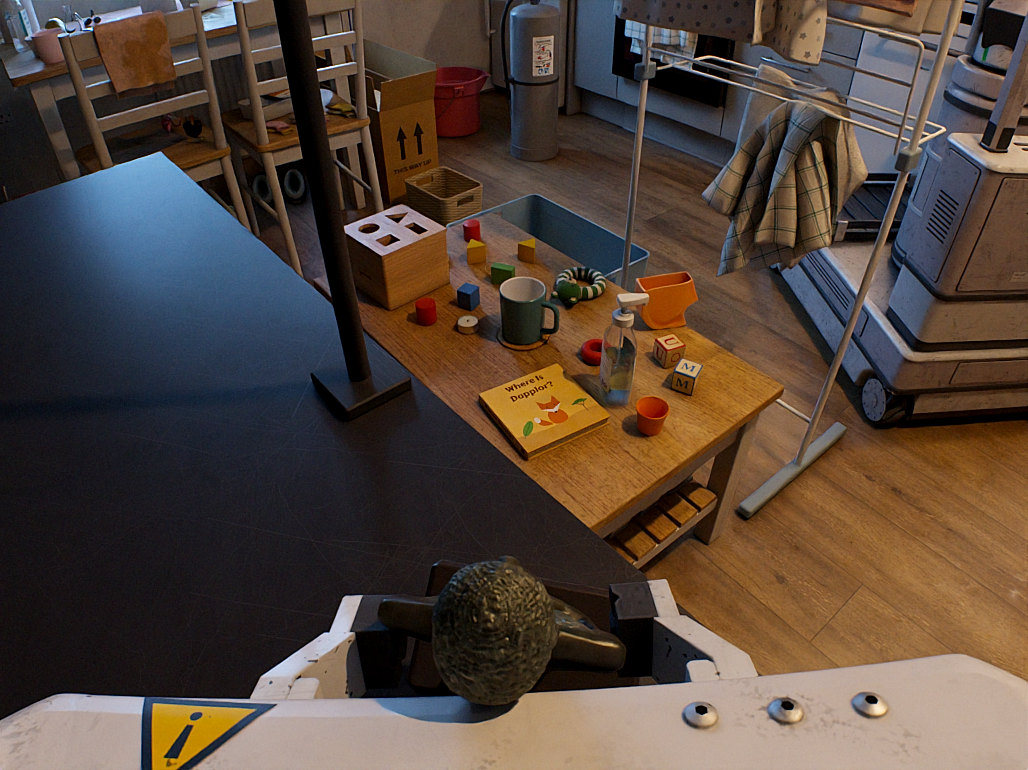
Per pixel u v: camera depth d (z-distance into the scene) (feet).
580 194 8.584
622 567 1.335
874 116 3.308
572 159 9.466
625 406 3.523
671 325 4.030
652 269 7.164
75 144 8.242
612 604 0.539
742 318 6.464
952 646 3.820
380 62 8.693
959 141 4.051
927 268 4.484
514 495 1.482
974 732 0.327
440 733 0.367
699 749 0.343
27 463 1.561
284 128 6.364
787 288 6.867
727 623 4.026
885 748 0.327
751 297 6.742
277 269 2.233
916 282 4.637
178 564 1.345
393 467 1.550
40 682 1.136
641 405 3.363
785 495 4.784
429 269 4.270
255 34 6.524
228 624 1.242
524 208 6.991
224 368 1.835
